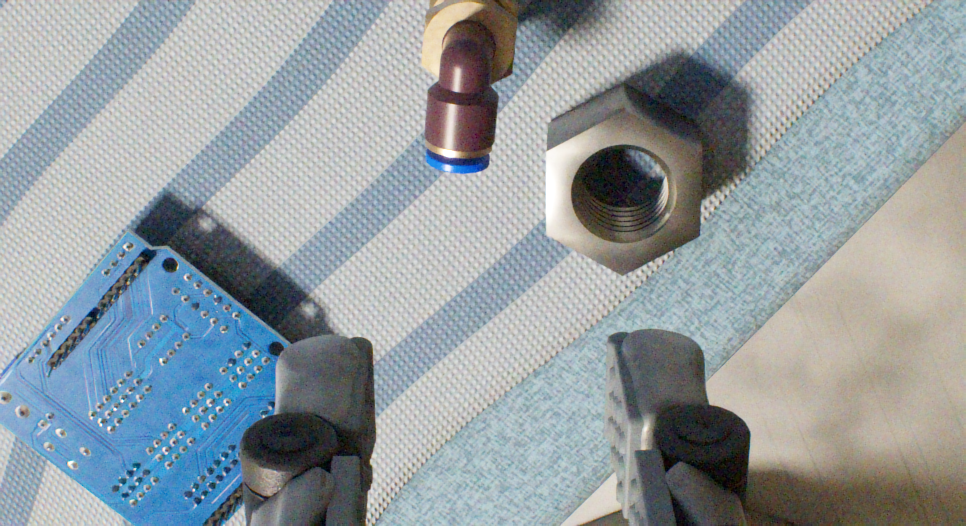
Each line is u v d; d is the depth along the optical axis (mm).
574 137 401
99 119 422
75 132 423
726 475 269
